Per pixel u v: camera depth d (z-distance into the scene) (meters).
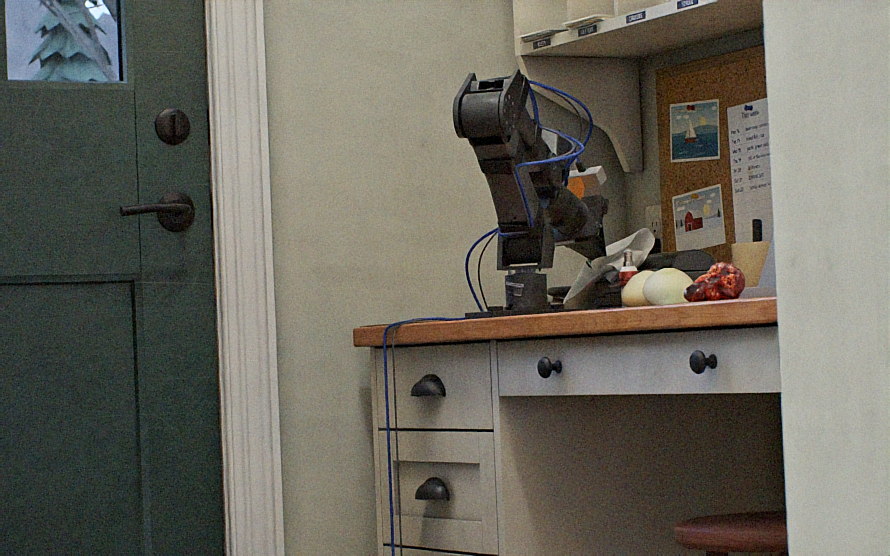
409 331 3.789
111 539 3.838
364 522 4.023
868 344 1.552
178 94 3.915
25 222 3.788
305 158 4.008
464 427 3.694
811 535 1.612
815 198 1.600
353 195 4.044
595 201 3.850
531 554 3.606
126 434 3.858
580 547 3.645
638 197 4.250
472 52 4.161
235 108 3.937
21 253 3.782
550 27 4.157
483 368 3.634
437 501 3.799
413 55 4.109
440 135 4.125
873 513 1.551
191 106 3.924
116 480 3.847
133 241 3.868
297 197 3.997
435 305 4.104
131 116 3.877
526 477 3.609
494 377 3.604
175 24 3.919
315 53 4.025
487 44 4.175
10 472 3.768
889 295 1.531
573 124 4.246
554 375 3.442
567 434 3.645
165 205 3.826
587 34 3.924
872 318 1.547
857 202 1.559
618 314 3.225
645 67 4.220
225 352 3.913
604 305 3.866
